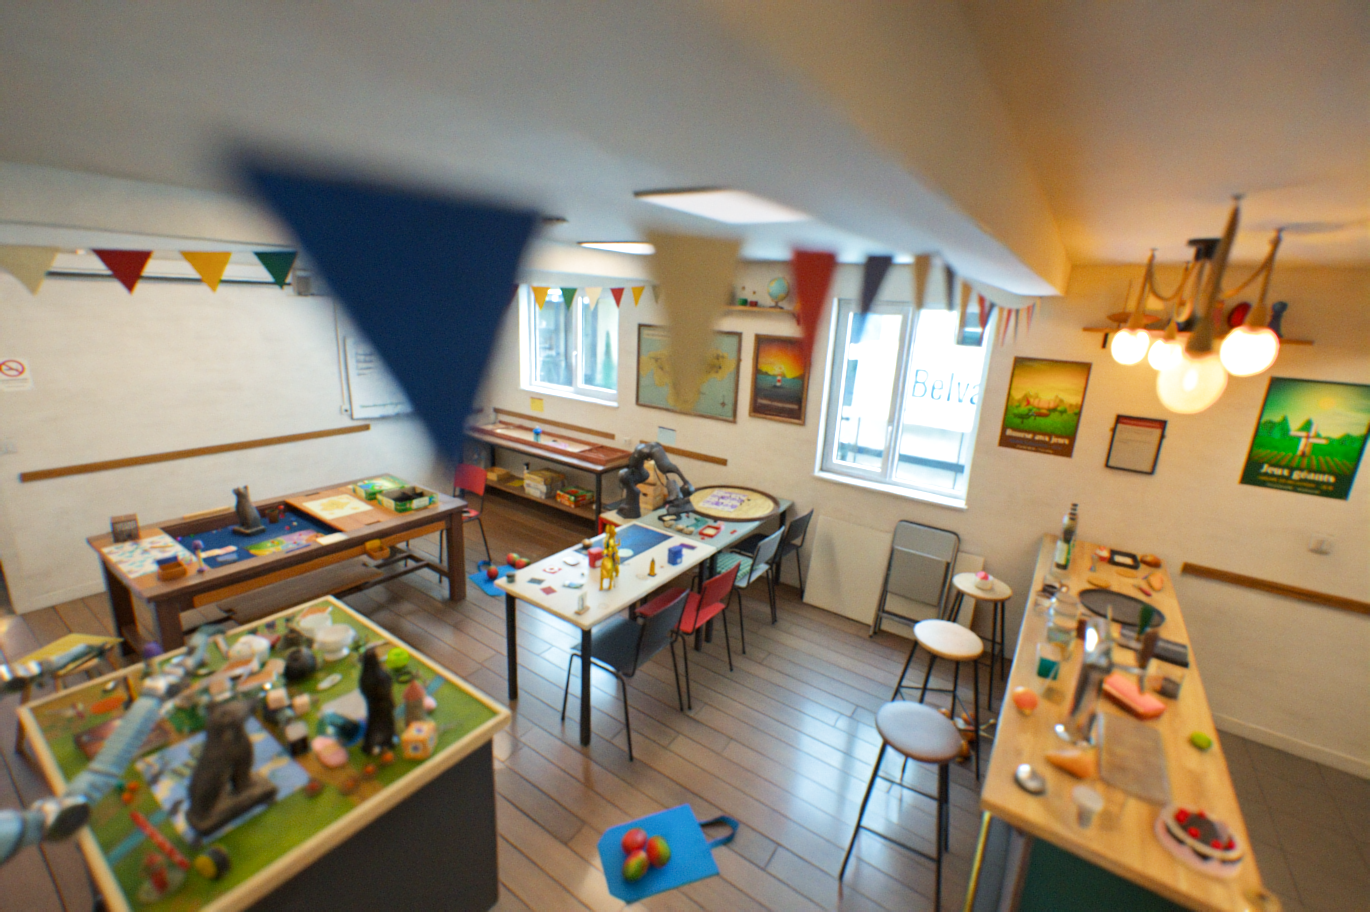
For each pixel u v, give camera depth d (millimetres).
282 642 2241
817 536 4618
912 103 532
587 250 4002
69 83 1034
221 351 4603
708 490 4844
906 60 498
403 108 1076
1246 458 3172
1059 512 3720
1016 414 3759
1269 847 2675
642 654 3104
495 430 6319
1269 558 3191
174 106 1143
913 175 586
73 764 1685
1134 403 3406
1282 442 3081
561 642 3951
